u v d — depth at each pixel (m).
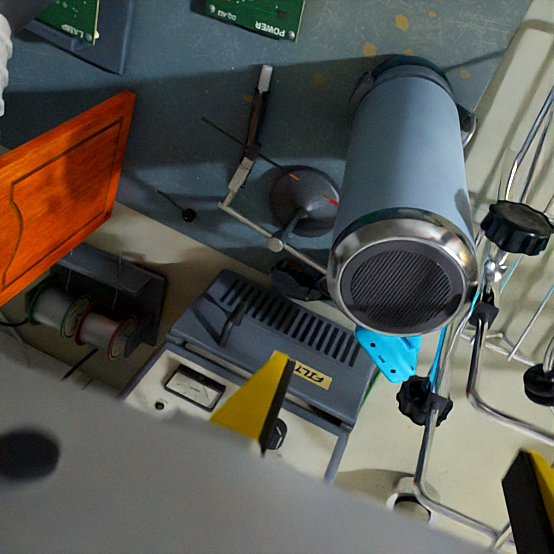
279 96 0.563
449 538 0.068
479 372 0.283
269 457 0.508
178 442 0.067
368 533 0.064
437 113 0.421
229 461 0.067
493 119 0.515
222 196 0.638
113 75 0.609
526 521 0.114
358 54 0.522
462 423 0.688
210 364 0.564
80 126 0.536
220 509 0.061
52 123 0.662
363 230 0.319
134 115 0.624
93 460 0.061
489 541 0.767
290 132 0.577
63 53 0.615
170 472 0.063
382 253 0.318
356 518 0.066
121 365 0.830
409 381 0.415
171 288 0.730
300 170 0.580
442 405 0.360
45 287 0.727
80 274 0.754
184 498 0.061
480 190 0.548
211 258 0.687
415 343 0.521
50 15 0.552
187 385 0.536
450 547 0.066
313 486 0.068
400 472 0.759
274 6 0.513
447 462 0.725
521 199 0.395
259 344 0.591
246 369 0.566
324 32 0.522
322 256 0.635
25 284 0.584
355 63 0.526
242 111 0.583
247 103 0.577
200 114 0.599
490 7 0.474
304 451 0.523
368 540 0.063
